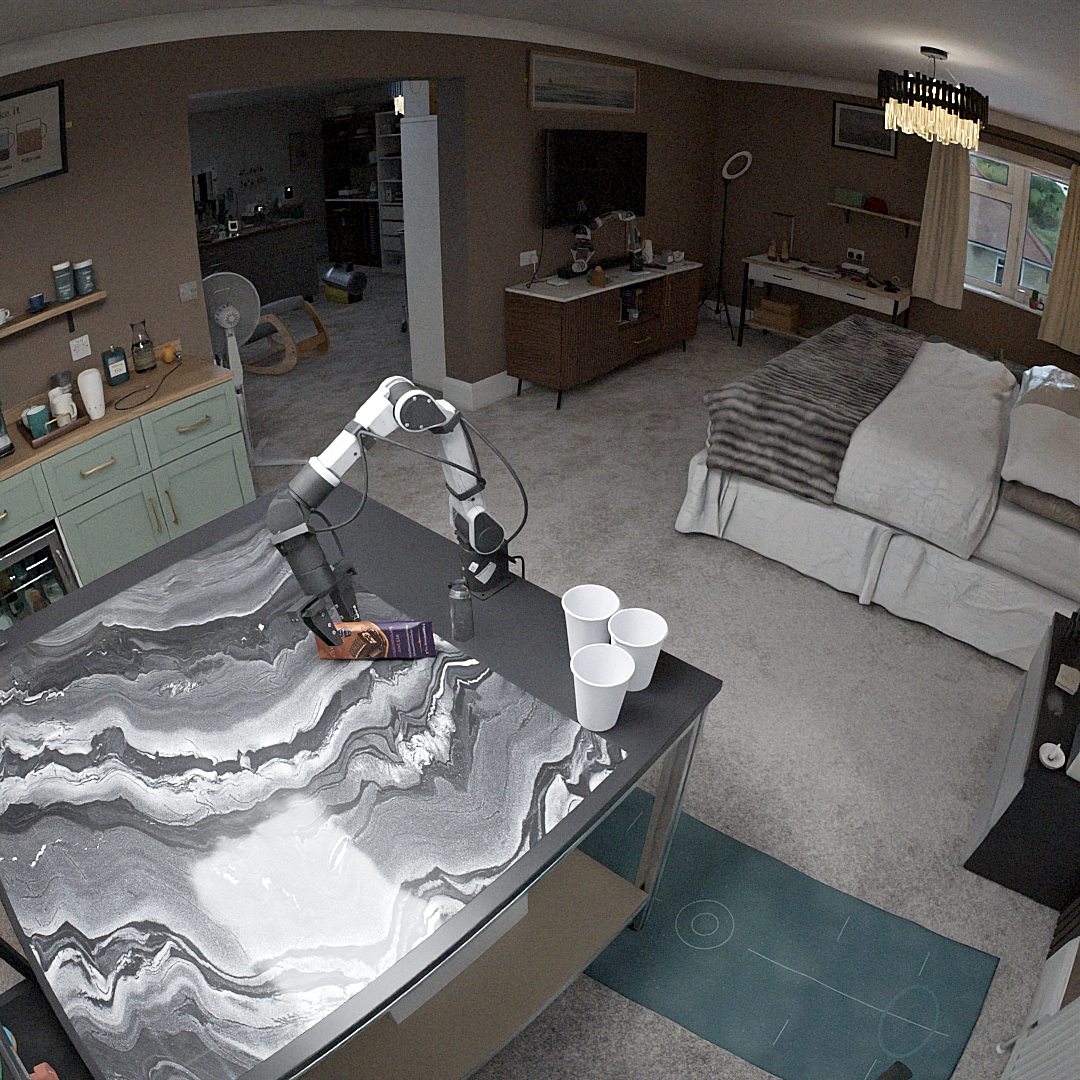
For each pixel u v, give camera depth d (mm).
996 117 3557
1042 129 3334
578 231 4135
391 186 7447
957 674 2312
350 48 2602
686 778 1236
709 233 5731
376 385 4674
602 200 4269
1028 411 2361
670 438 3956
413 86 3505
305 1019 631
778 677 2362
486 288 3972
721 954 1508
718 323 6024
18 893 696
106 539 2221
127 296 2379
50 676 1073
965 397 2770
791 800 1916
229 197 7568
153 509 2339
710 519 2975
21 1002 832
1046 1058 804
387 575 1354
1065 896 1362
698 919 1603
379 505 1573
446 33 2935
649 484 3506
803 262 5139
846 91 4278
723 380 4775
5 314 1977
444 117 3383
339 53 2576
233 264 5849
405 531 1483
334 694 1085
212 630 1205
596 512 3282
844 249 5016
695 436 3984
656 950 1534
